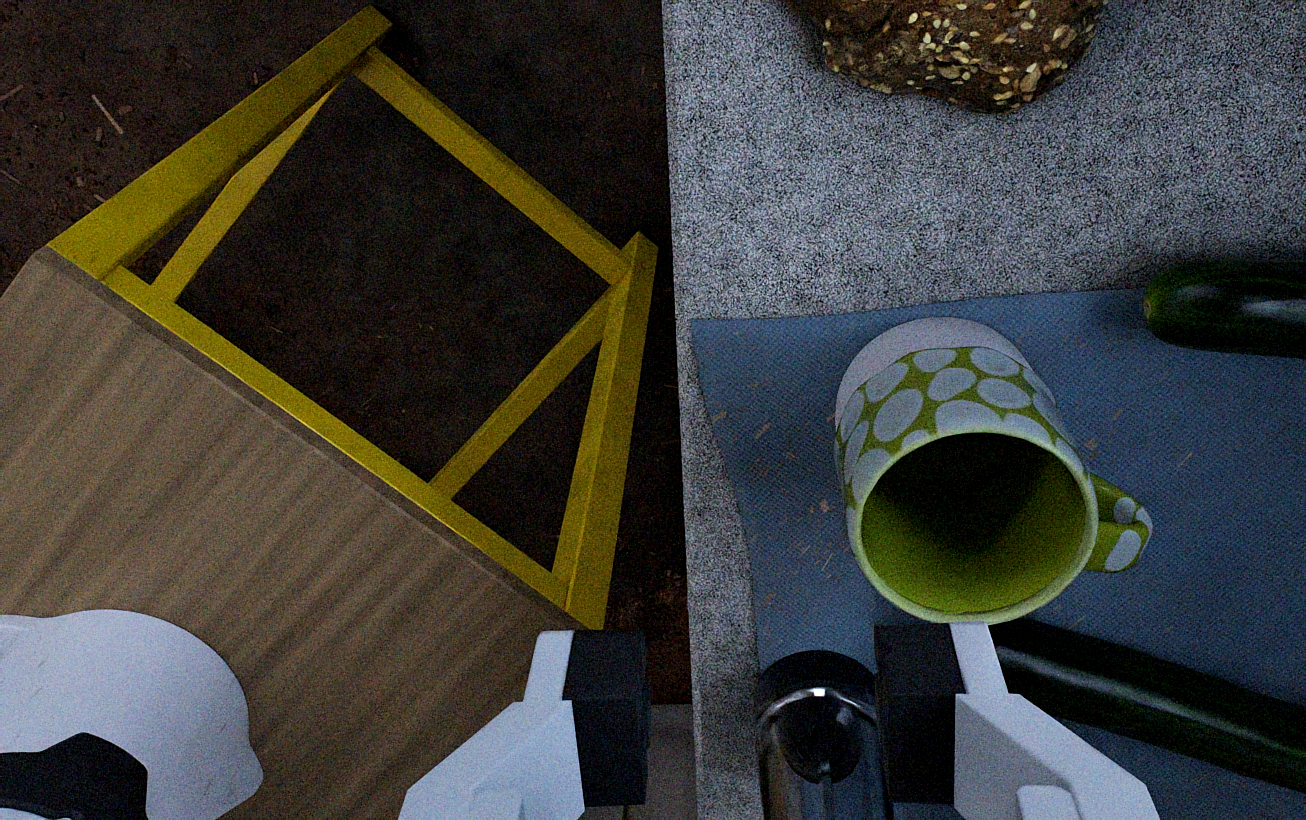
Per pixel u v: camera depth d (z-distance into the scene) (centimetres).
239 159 92.2
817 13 47.8
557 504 160.6
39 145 144.3
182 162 86.5
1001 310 54.0
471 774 15.7
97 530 77.5
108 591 79.4
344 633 79.8
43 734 72.6
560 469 158.4
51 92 141.6
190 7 136.6
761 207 52.8
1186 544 58.4
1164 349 54.3
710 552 60.4
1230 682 60.2
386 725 82.8
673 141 52.0
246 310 151.4
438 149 141.4
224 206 131.7
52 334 71.9
